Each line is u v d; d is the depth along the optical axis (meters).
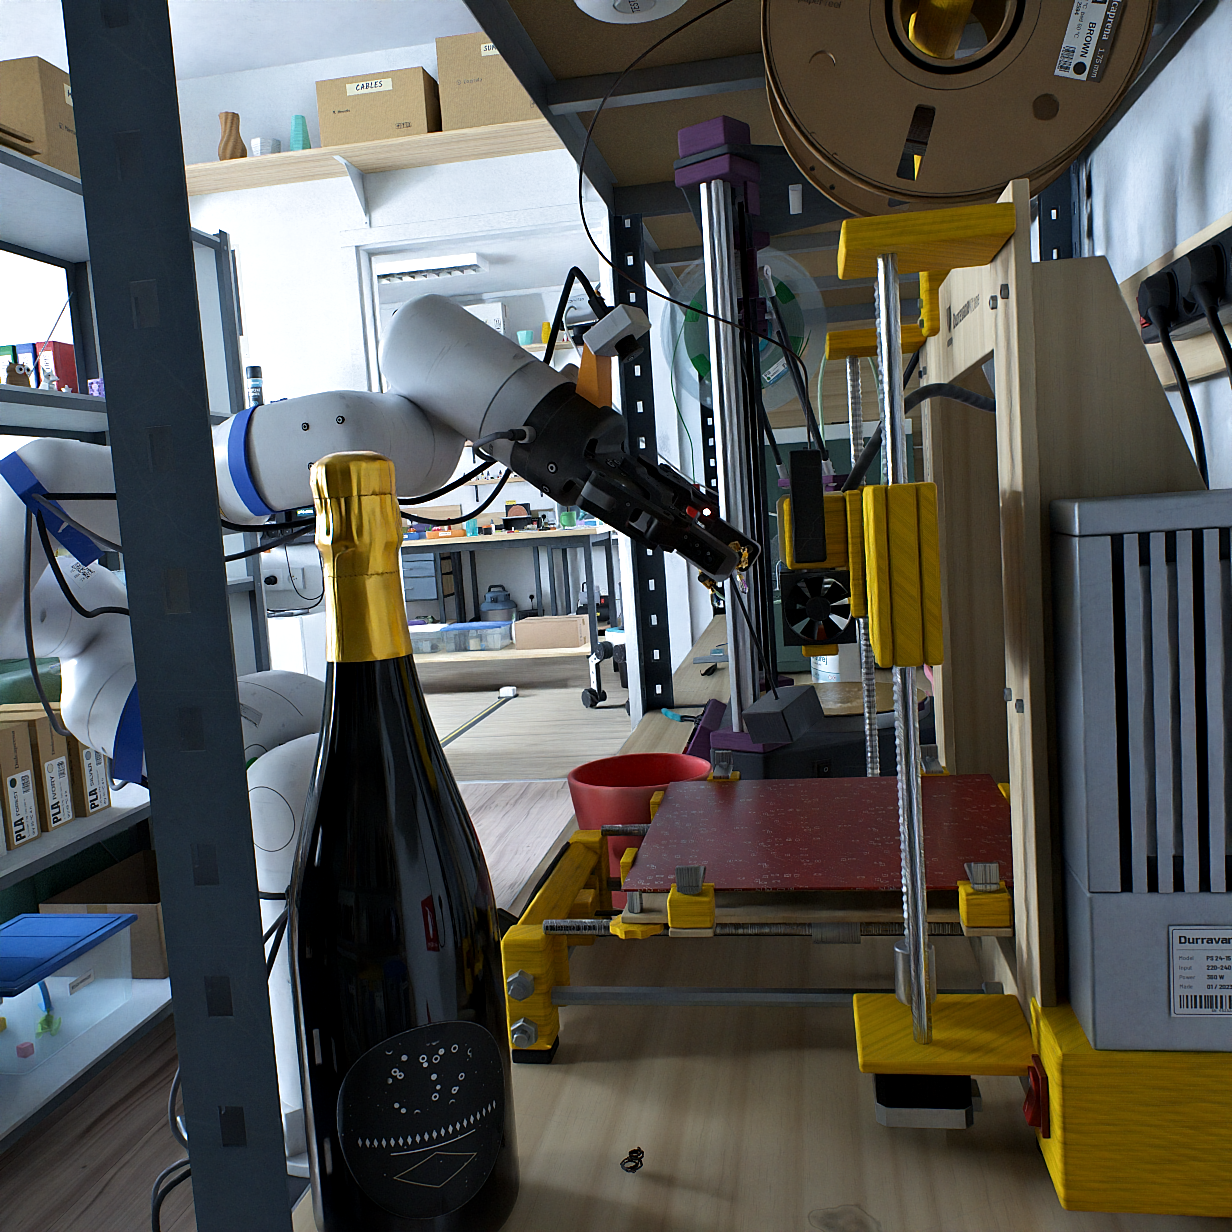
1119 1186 0.428
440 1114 0.433
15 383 2.027
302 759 0.819
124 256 0.389
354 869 0.427
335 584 0.440
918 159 0.669
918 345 0.766
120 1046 2.065
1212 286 0.796
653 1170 0.500
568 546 8.169
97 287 0.392
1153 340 0.970
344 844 0.429
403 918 0.426
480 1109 0.445
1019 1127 0.513
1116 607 0.422
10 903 2.415
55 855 1.918
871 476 2.255
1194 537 0.415
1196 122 1.034
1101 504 0.408
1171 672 0.414
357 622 0.438
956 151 0.586
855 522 0.612
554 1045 0.609
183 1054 0.418
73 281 2.674
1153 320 0.899
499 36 0.958
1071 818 0.444
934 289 0.671
